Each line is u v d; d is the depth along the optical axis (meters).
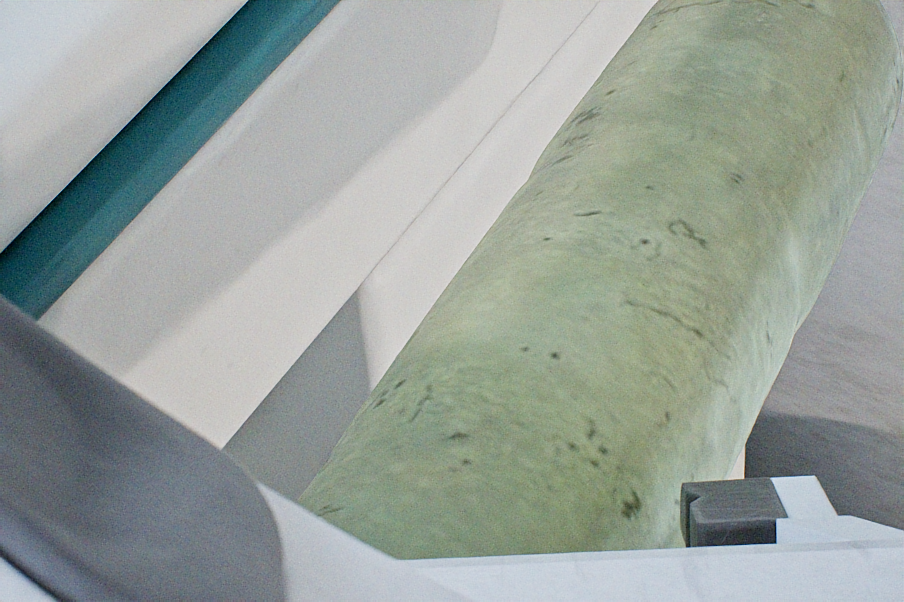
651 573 0.209
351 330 0.407
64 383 0.107
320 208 0.370
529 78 0.419
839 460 0.680
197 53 0.340
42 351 0.107
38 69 0.306
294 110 0.353
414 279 0.408
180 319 0.345
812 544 0.216
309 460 0.444
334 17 0.355
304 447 0.442
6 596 0.085
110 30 0.314
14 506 0.089
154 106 0.333
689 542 0.262
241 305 0.359
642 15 0.453
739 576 0.207
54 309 0.319
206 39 0.334
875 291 0.624
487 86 0.406
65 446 0.103
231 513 0.102
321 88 0.357
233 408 0.368
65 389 0.106
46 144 0.309
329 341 0.413
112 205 0.321
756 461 0.701
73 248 0.317
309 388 0.427
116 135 0.330
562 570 0.210
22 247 0.317
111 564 0.090
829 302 0.637
